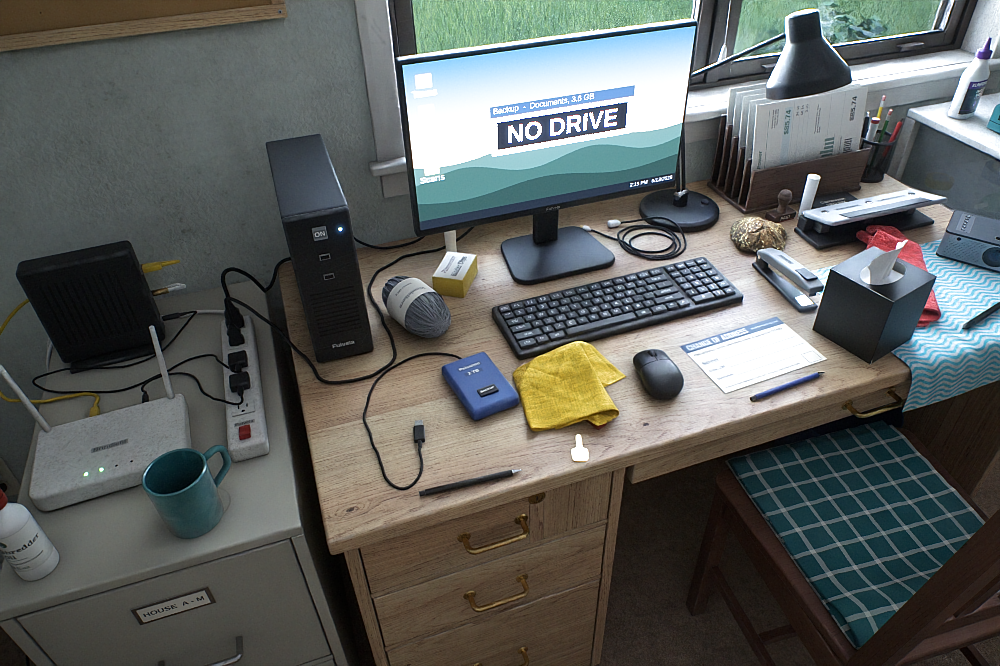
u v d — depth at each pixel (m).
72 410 1.130
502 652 1.282
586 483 1.056
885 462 1.330
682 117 1.323
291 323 1.255
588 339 1.185
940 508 1.244
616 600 1.623
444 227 1.293
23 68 1.086
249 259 1.403
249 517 0.957
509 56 1.142
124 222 1.278
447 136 1.188
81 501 0.978
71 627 0.912
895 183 1.611
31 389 1.410
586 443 1.013
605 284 1.281
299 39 1.195
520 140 1.238
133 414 1.068
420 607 1.104
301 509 1.008
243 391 1.093
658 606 1.609
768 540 1.218
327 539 0.898
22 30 1.048
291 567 0.988
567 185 1.327
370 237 1.465
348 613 1.576
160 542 0.929
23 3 1.030
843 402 1.166
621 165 1.341
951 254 1.348
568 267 1.351
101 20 1.075
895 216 1.470
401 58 1.098
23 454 1.492
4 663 1.540
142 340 1.229
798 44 1.137
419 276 1.361
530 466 0.982
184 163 1.252
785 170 1.482
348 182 1.377
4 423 1.434
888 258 1.068
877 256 1.143
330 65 1.237
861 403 1.188
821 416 1.169
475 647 1.238
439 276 1.287
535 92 1.195
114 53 1.116
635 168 1.356
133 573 0.894
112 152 1.201
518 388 1.087
